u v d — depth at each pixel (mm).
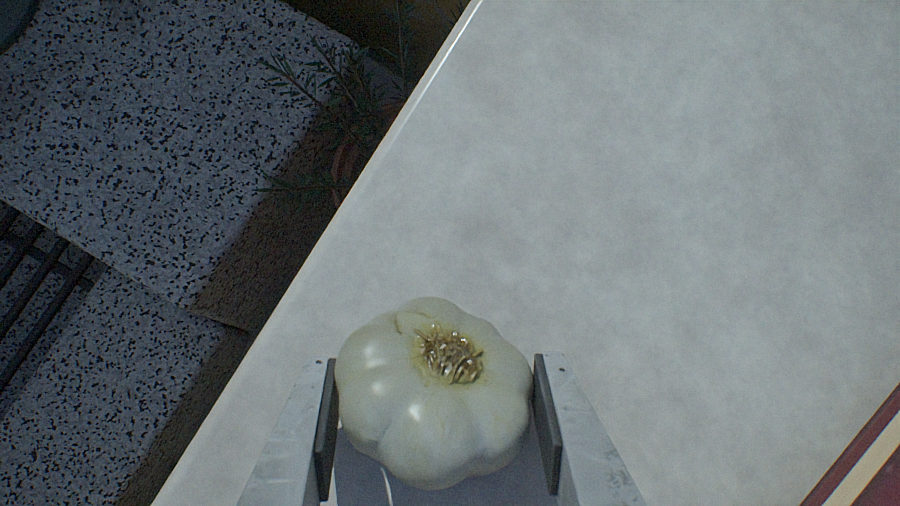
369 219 214
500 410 171
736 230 214
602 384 205
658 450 202
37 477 896
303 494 147
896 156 219
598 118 220
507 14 227
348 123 947
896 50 226
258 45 836
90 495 893
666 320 209
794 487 200
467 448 165
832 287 211
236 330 996
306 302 209
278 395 204
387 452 166
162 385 919
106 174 805
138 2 845
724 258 212
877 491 177
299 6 1156
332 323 208
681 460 201
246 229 813
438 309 186
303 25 842
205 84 827
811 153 219
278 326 208
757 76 223
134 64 831
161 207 799
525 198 215
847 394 205
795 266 212
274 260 966
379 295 209
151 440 909
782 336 208
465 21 227
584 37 225
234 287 878
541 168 217
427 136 219
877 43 226
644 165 218
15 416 910
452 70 223
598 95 222
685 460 201
